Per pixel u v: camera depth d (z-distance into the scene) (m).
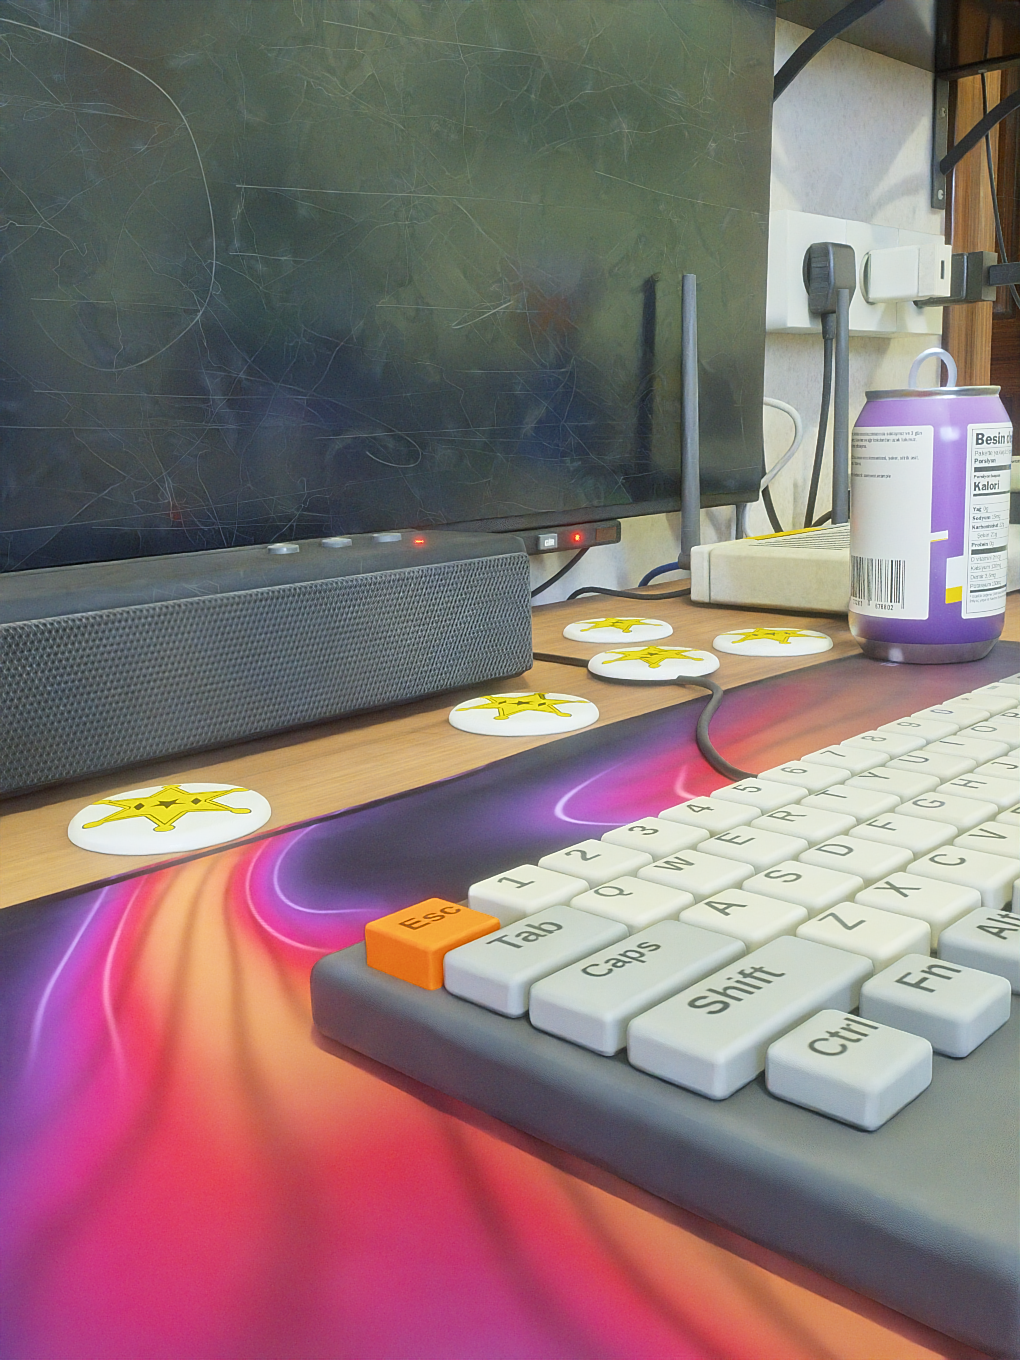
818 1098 0.167
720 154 0.764
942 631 0.536
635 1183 0.177
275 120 0.542
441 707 0.513
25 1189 0.189
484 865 0.319
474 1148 0.196
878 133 1.055
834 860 0.242
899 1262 0.148
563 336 0.688
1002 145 3.475
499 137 0.635
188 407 0.532
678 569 0.842
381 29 0.575
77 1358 0.155
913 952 0.207
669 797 0.370
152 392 0.519
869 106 1.041
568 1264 0.168
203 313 0.531
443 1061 0.202
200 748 0.435
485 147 0.629
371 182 0.583
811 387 1.024
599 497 0.729
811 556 0.695
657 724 0.459
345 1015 0.218
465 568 0.504
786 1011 0.182
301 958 0.267
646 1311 0.158
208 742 0.428
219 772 0.427
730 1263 0.167
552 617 0.738
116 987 0.256
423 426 0.626
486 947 0.208
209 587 0.430
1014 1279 0.139
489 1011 0.202
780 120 0.954
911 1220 0.148
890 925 0.210
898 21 0.952
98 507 0.510
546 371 0.683
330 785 0.407
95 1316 0.162
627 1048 0.181
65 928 0.287
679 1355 0.151
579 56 0.667
